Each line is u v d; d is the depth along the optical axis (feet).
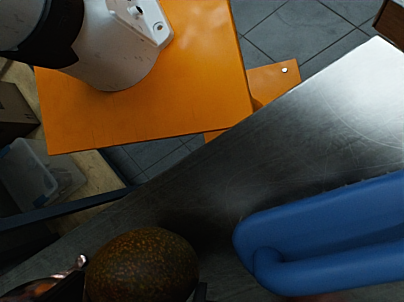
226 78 0.985
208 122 1.017
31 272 0.941
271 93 3.443
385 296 0.521
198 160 0.675
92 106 1.248
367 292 0.533
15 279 0.977
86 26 0.821
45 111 1.377
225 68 0.986
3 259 3.410
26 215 2.396
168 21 1.074
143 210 0.745
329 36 3.204
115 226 0.786
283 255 0.481
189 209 0.688
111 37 0.896
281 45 3.426
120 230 0.779
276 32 3.448
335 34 3.178
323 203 0.460
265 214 0.508
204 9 1.015
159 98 1.102
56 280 0.715
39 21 0.709
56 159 4.182
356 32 3.092
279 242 0.484
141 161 4.329
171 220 0.710
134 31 0.939
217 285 0.661
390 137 0.512
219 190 0.654
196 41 1.030
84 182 3.954
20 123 4.022
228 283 0.649
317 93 0.562
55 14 0.719
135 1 1.075
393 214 0.414
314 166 0.567
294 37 3.362
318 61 3.257
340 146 0.547
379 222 0.422
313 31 3.273
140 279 0.471
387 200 0.419
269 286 0.376
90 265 0.539
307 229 0.465
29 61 0.829
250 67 3.591
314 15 3.265
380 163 0.520
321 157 0.561
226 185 0.646
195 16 1.030
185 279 0.508
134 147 4.379
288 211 0.485
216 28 0.997
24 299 0.631
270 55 3.483
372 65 0.522
